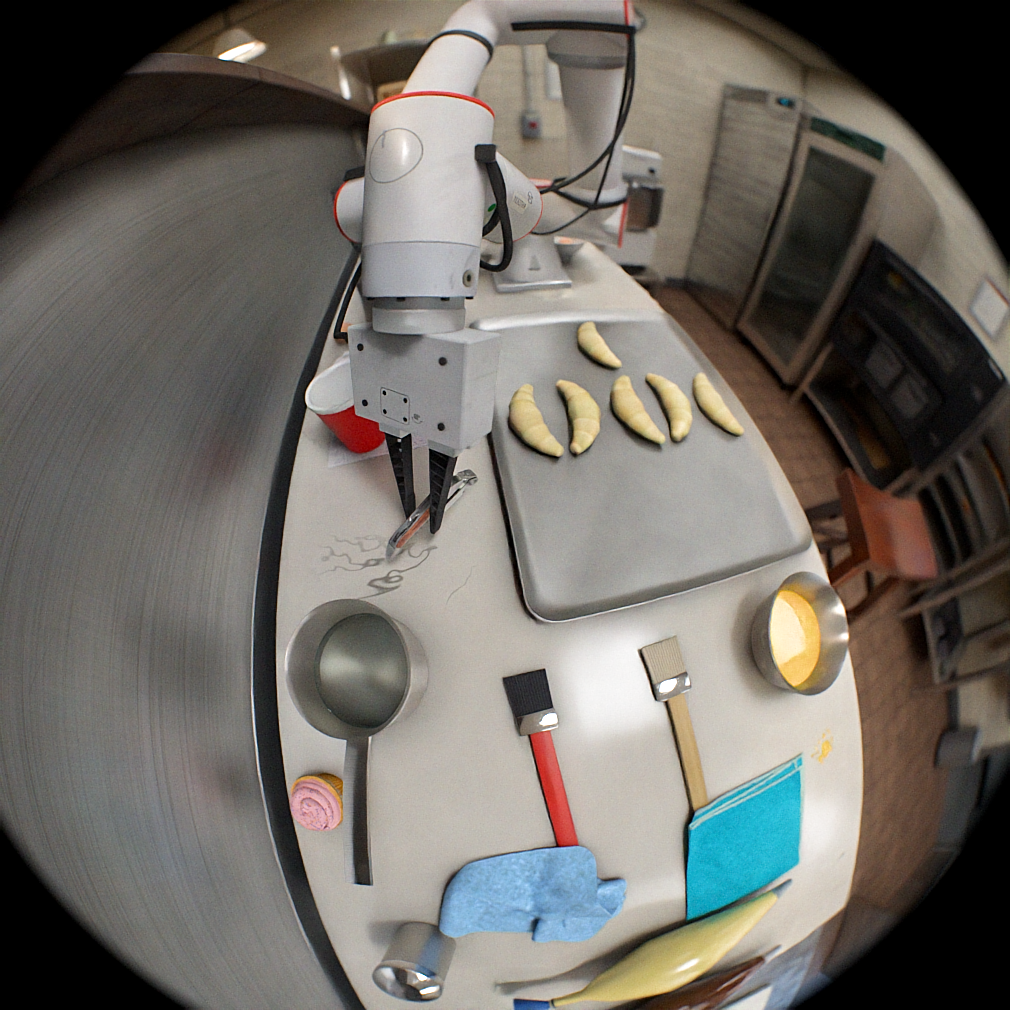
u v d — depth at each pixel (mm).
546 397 459
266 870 171
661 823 219
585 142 283
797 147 506
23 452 69
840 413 1335
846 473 559
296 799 212
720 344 1876
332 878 203
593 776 254
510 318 539
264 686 311
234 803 190
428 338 191
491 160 120
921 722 576
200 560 260
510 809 245
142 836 78
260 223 335
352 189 202
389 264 154
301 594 357
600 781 251
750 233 1267
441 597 347
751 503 362
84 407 124
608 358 468
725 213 1365
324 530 393
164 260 174
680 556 342
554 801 240
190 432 259
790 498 348
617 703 285
